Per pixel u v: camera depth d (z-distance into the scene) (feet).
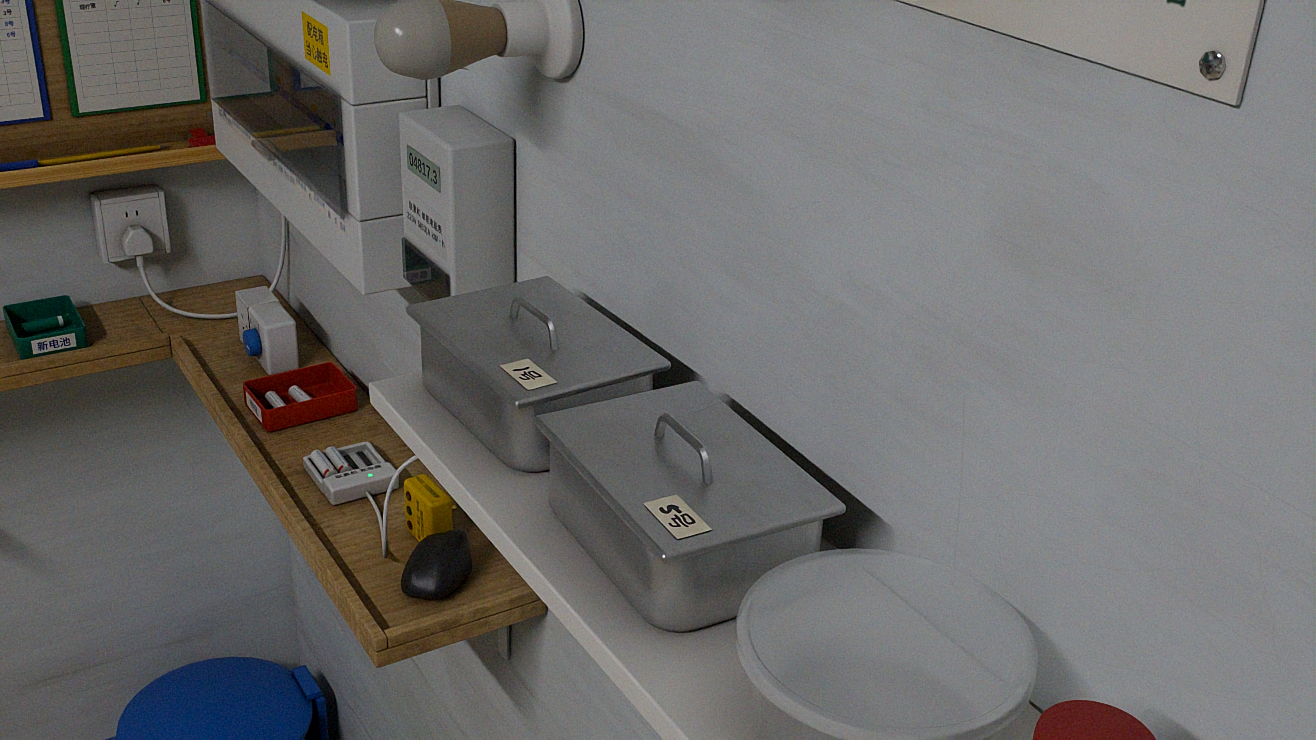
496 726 4.931
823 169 2.660
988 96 2.250
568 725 4.349
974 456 2.458
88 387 6.183
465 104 4.044
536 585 2.731
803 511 2.569
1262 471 1.947
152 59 5.691
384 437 5.104
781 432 2.972
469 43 3.253
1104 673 2.293
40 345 5.537
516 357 3.088
